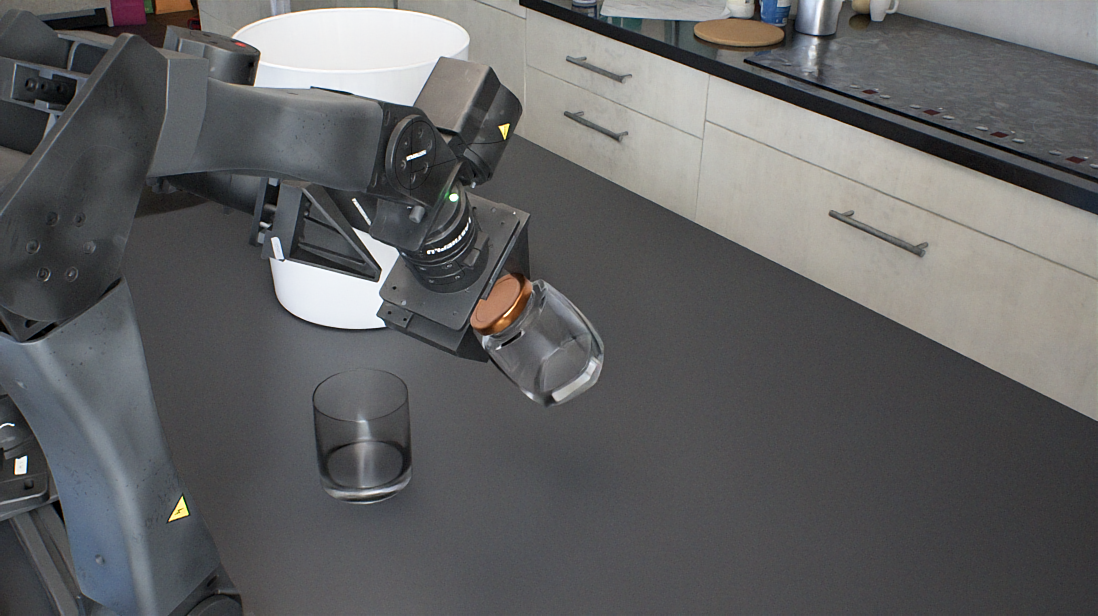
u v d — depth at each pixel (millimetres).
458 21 2689
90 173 440
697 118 2087
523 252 872
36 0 5121
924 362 1164
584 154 2416
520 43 2498
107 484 512
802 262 1967
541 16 2404
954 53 2049
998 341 1677
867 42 2101
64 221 435
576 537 901
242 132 521
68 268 443
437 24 1219
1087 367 1567
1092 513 948
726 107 2015
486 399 1078
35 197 420
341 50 1258
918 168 1708
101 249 456
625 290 1290
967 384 1128
